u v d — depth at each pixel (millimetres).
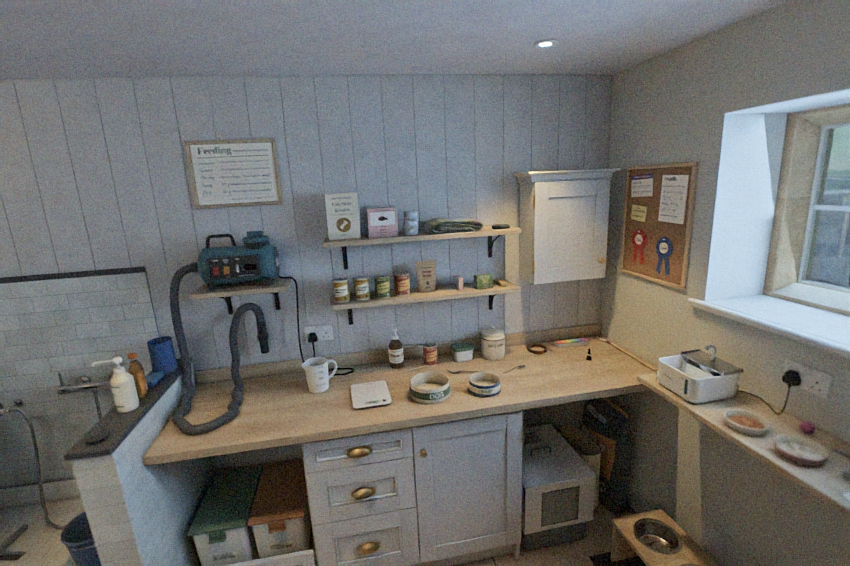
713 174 1612
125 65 1596
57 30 1232
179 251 1935
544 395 1798
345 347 2190
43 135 1732
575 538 2080
